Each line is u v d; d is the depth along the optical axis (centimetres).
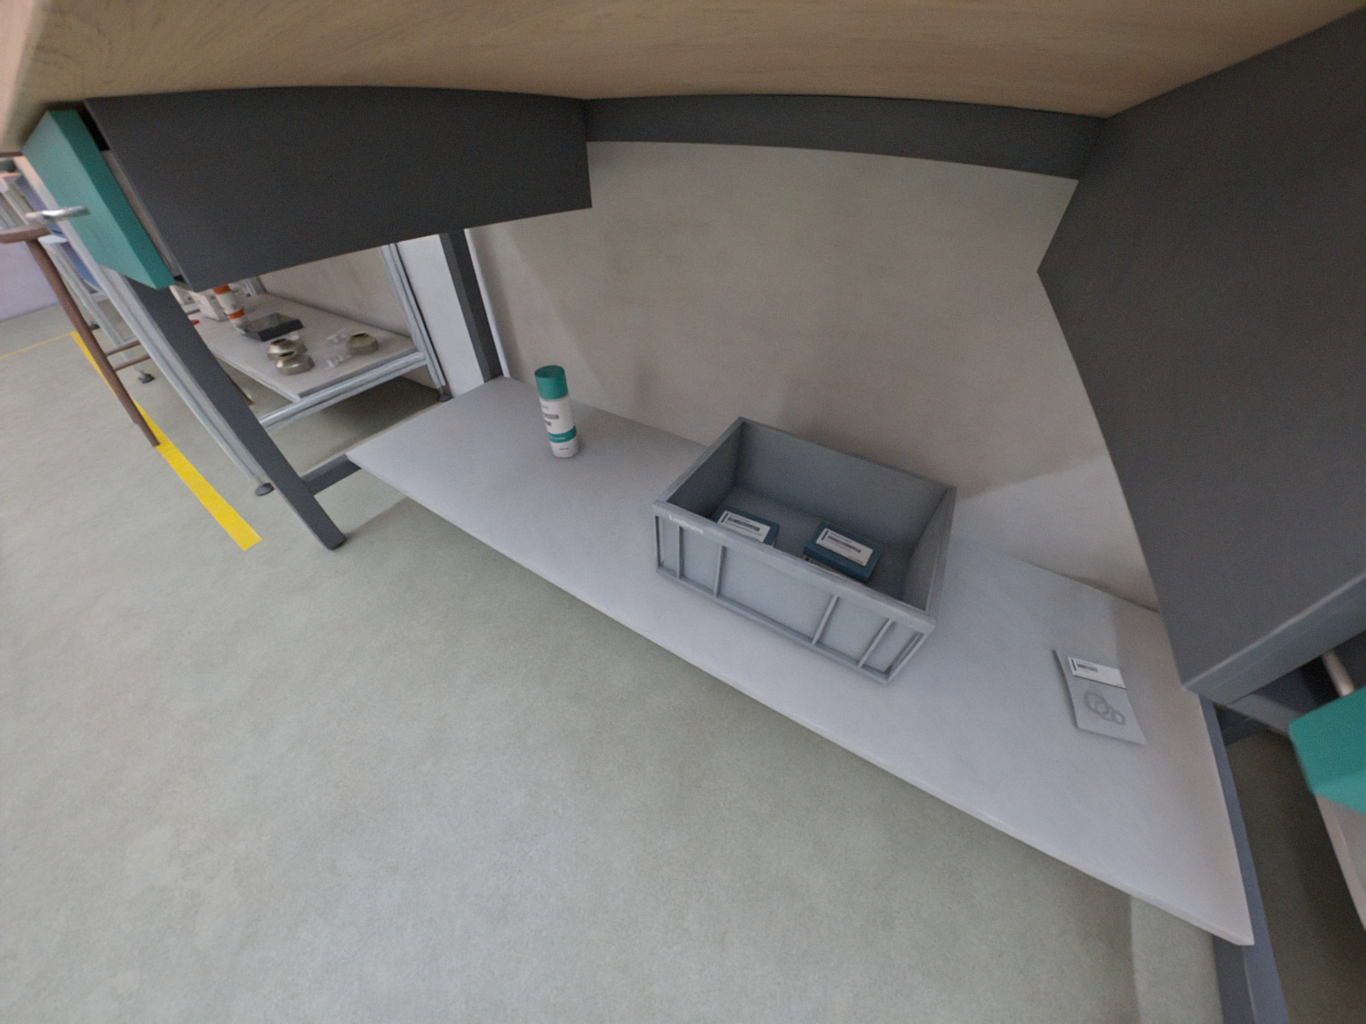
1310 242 9.6
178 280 36.3
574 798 65.4
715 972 50.7
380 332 154.8
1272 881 54.7
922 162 54.7
